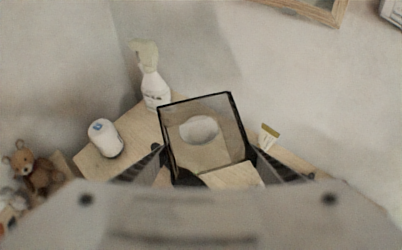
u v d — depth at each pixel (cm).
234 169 43.3
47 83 48.9
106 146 39.5
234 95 48.7
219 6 32.2
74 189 5.8
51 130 58.6
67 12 41.2
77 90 62.6
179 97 60.7
